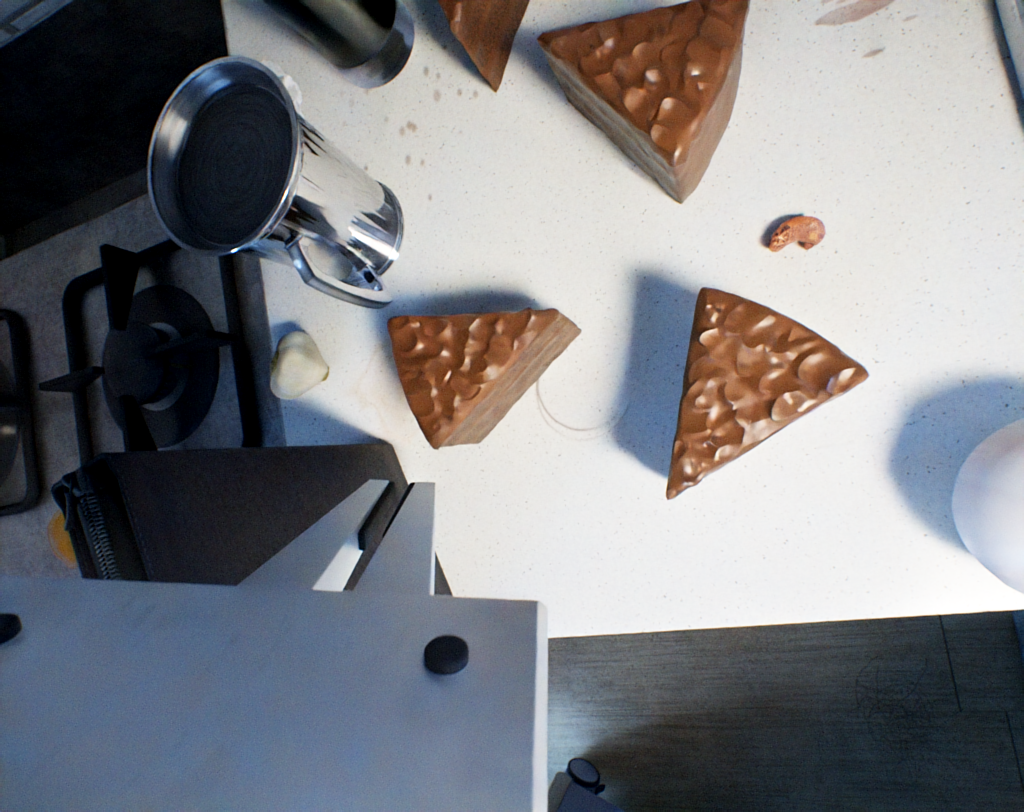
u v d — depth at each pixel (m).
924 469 0.298
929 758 1.027
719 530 0.332
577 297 0.362
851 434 0.309
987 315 0.289
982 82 0.290
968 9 0.292
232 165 0.314
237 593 0.089
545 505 0.369
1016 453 0.240
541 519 0.370
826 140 0.314
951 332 0.294
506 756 0.063
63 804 0.057
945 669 1.019
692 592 0.337
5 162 0.692
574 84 0.318
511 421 0.377
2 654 0.076
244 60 0.295
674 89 0.279
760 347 0.263
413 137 0.404
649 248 0.347
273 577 0.125
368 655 0.077
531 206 0.373
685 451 0.274
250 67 0.299
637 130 0.288
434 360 0.322
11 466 0.611
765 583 0.324
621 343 0.352
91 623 0.082
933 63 0.297
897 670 1.044
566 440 0.364
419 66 0.402
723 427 0.269
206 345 0.487
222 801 0.057
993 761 0.994
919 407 0.299
